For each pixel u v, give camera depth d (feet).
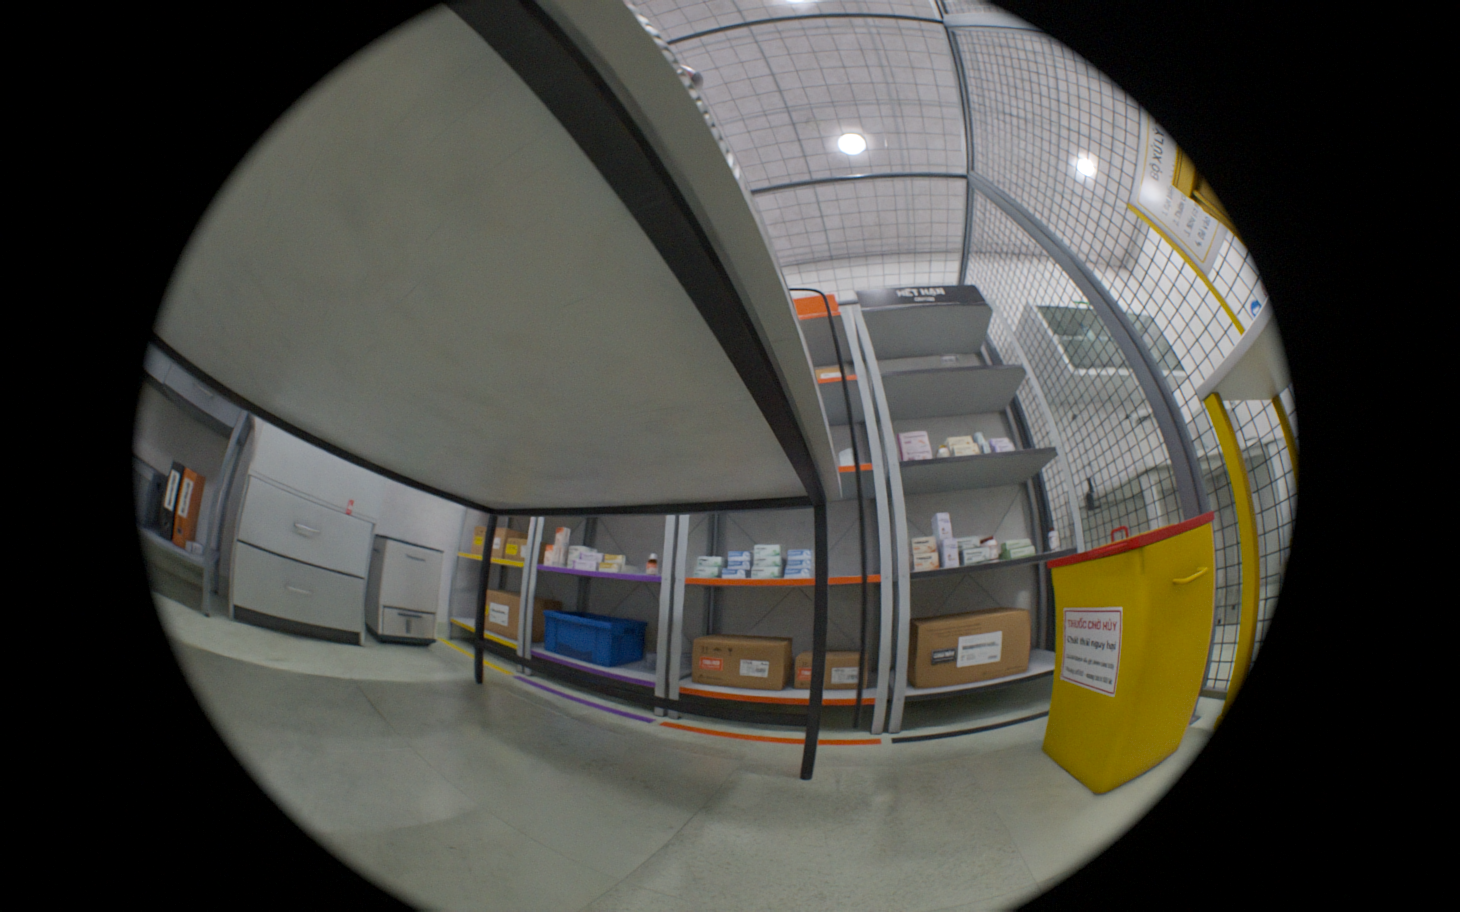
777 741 2.744
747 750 2.543
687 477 2.580
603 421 1.778
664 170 0.544
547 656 4.270
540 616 5.223
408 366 1.222
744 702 4.189
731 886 0.608
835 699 2.971
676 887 0.587
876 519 4.907
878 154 4.344
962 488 4.487
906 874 0.470
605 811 1.292
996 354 4.888
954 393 4.432
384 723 1.387
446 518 6.004
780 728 3.126
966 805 0.943
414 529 5.230
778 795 1.639
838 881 0.556
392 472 2.924
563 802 1.295
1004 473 3.829
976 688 2.445
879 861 0.656
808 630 4.626
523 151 0.455
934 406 4.838
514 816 0.964
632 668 4.268
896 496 3.669
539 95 0.279
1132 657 0.729
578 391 1.500
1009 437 4.534
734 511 3.129
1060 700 1.286
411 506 5.245
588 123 0.369
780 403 1.371
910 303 4.580
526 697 3.307
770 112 3.786
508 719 2.500
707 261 0.743
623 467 2.434
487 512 4.180
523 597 4.821
